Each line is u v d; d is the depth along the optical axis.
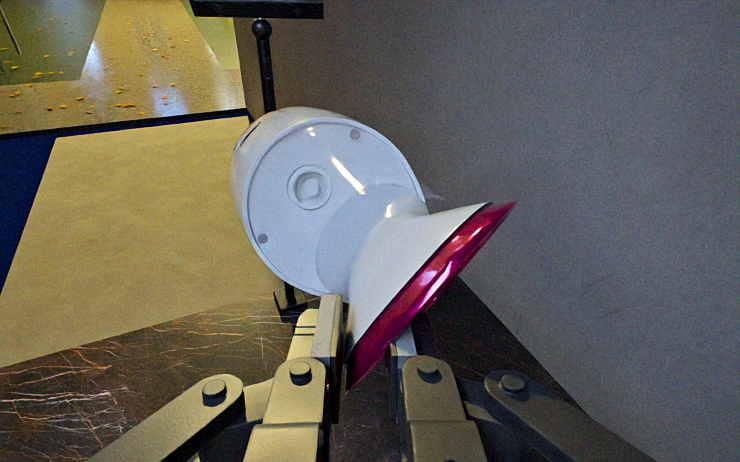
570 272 0.785
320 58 1.782
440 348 0.780
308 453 0.067
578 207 0.735
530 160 0.813
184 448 0.076
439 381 0.091
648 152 0.601
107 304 1.880
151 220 2.430
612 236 0.686
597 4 0.620
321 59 1.773
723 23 0.487
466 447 0.068
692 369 0.614
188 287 1.990
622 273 0.684
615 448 0.073
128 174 2.867
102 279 2.011
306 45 1.915
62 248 2.190
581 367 0.814
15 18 7.305
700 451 0.632
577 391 0.839
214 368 0.725
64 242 2.231
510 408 0.083
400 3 1.111
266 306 0.849
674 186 0.579
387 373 0.119
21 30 6.534
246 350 0.758
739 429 0.573
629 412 0.734
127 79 4.650
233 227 2.406
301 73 2.088
